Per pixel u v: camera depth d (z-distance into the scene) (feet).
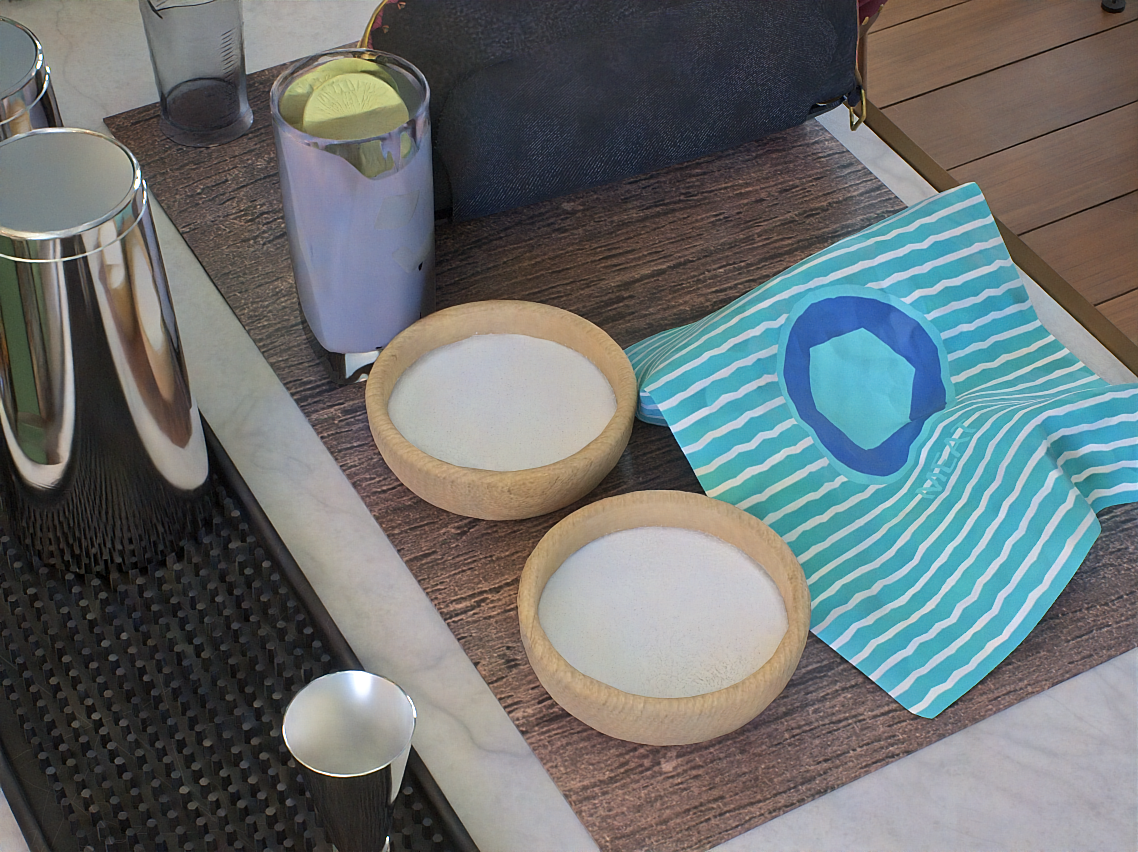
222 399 3.451
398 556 3.222
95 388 2.926
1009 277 3.528
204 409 3.435
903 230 3.492
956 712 3.019
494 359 3.373
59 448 2.988
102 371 2.913
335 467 3.349
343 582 3.186
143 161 3.862
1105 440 3.257
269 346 3.529
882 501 3.291
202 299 3.617
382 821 2.547
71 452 2.991
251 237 3.719
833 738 2.986
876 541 3.232
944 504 3.227
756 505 3.184
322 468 3.347
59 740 2.948
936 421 3.325
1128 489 3.288
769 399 3.259
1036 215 9.240
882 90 9.851
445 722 3.009
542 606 3.025
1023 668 3.074
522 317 3.390
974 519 3.180
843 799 2.923
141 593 3.143
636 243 3.715
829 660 3.082
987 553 3.144
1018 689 3.048
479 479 3.126
